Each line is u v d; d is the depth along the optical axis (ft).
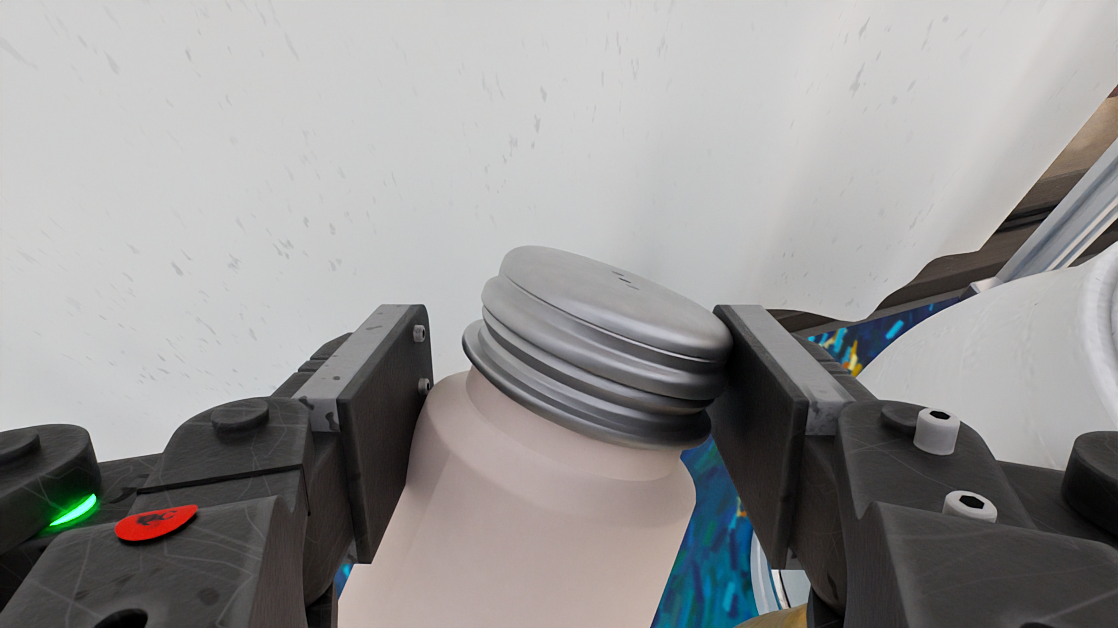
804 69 0.714
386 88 0.694
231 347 0.843
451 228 0.894
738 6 0.669
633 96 0.750
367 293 0.910
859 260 1.134
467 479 0.254
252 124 0.631
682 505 0.281
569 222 0.857
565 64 0.655
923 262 1.277
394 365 0.265
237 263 0.731
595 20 0.633
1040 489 0.178
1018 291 0.582
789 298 1.274
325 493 0.202
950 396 0.546
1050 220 1.109
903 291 2.425
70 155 0.565
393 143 0.761
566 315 0.245
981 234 1.313
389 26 0.629
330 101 0.684
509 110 0.691
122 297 0.744
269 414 0.194
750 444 0.256
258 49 0.594
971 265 2.434
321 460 0.199
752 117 0.774
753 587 0.980
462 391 0.295
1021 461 0.471
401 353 0.277
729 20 0.685
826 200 1.030
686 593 0.998
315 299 0.834
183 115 0.582
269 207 0.702
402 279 0.958
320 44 0.633
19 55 0.490
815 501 0.201
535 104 0.686
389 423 0.258
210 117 0.598
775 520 0.225
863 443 0.174
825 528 0.193
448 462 0.261
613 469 0.258
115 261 0.678
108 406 1.031
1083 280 0.475
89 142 0.563
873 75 0.829
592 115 0.728
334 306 0.868
